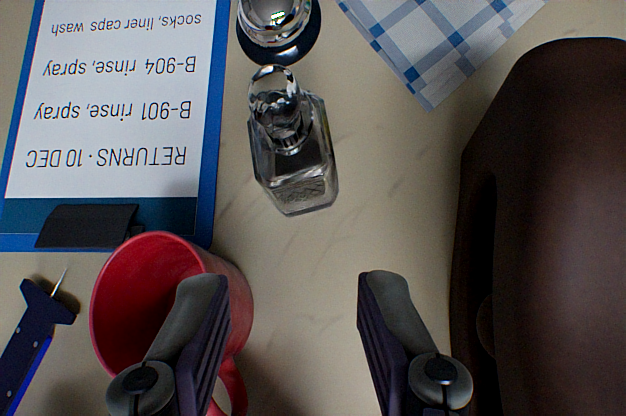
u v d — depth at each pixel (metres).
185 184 0.348
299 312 0.316
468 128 0.332
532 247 0.166
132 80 0.379
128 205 0.347
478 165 0.267
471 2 0.349
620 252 0.153
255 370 0.310
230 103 0.365
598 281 0.154
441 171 0.327
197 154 0.353
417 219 0.321
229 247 0.335
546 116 0.175
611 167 0.155
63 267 0.349
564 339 0.154
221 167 0.352
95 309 0.237
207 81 0.368
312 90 0.358
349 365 0.303
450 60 0.340
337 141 0.344
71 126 0.376
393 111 0.344
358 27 0.365
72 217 0.341
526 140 0.183
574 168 0.158
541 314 0.161
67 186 0.362
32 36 0.407
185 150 0.355
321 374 0.304
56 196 0.361
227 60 0.375
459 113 0.336
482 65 0.343
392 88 0.349
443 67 0.340
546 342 0.157
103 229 0.331
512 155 0.199
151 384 0.068
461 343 0.268
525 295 0.167
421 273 0.311
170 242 0.261
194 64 0.374
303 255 0.326
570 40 0.196
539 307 0.161
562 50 0.192
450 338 0.295
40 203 0.362
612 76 0.179
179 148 0.356
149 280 0.291
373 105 0.347
